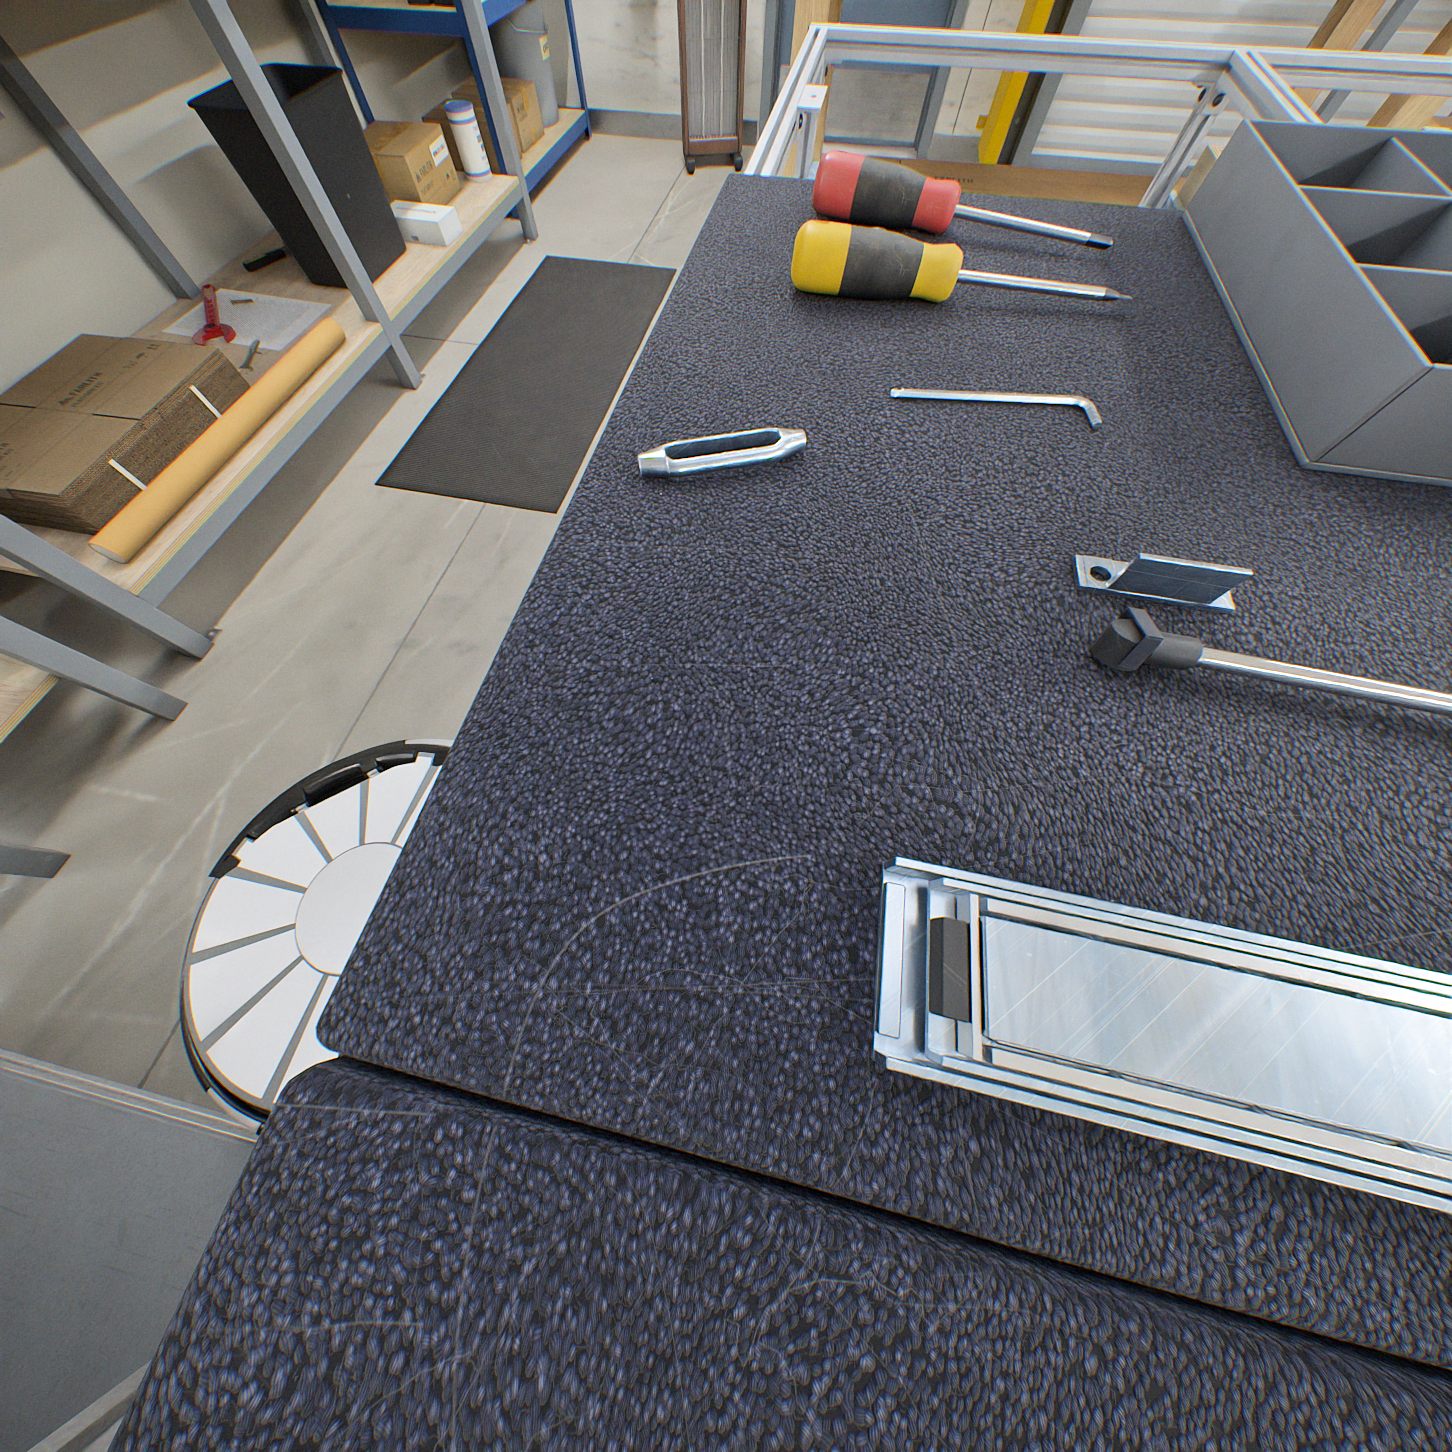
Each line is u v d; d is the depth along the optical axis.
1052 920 0.127
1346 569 0.201
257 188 1.371
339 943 0.482
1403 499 0.218
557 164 2.518
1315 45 1.534
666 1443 0.099
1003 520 0.213
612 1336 0.106
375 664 1.181
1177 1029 0.114
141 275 1.481
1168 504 0.218
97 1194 0.580
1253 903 0.144
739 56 2.202
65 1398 0.510
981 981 0.129
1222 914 0.143
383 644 1.207
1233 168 0.303
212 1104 0.805
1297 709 0.172
